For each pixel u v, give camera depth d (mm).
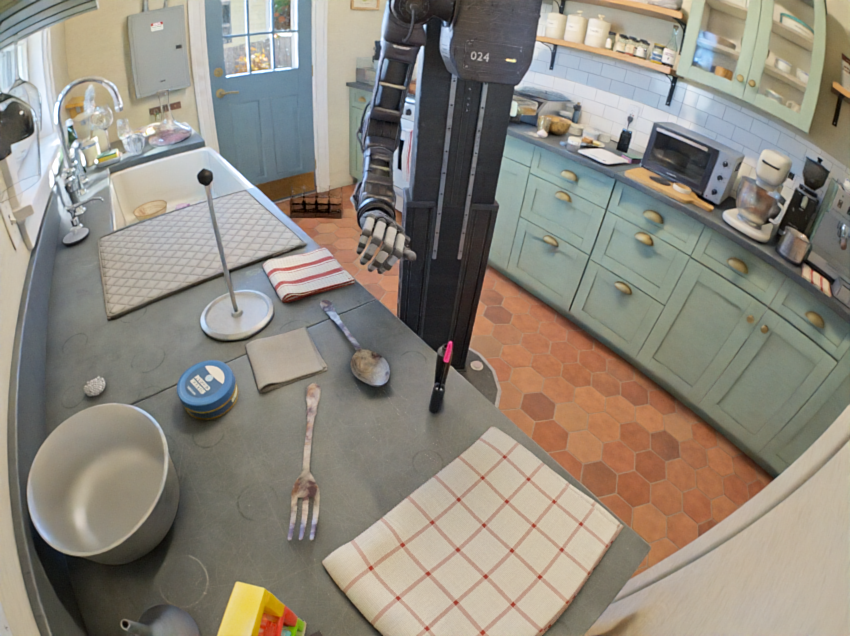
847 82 776
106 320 639
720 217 1331
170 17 1699
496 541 416
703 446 1576
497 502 453
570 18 1727
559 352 2000
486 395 1442
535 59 2184
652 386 1854
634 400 1779
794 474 288
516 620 345
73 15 388
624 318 1828
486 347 1991
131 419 414
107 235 863
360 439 515
